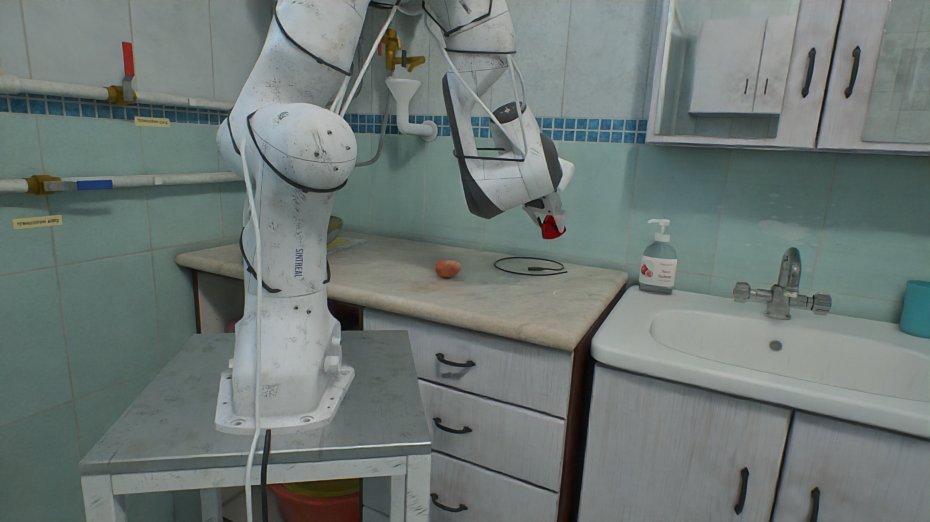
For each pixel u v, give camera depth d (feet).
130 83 3.502
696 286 4.089
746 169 3.791
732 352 3.540
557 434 2.986
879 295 3.562
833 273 3.660
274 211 2.083
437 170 4.965
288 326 2.200
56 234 3.424
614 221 4.290
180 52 4.008
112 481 1.823
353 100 5.265
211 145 4.362
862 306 3.617
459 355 3.198
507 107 3.006
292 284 2.215
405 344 2.952
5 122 3.100
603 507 3.078
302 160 1.912
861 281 3.594
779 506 2.631
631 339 3.003
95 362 3.761
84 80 3.445
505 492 3.222
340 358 2.307
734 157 3.812
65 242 3.478
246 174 2.071
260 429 1.993
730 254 3.938
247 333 2.190
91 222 3.606
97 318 3.731
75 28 3.357
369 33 5.040
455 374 3.236
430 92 4.852
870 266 3.556
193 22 4.069
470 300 3.281
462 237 4.970
